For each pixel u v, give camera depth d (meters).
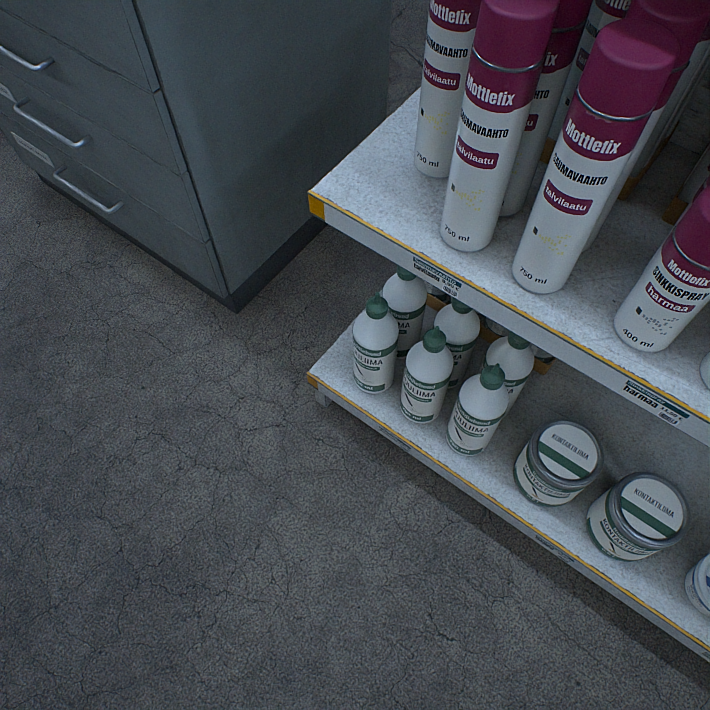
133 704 1.008
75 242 1.492
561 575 1.104
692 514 1.008
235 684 1.022
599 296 0.705
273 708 1.004
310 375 1.137
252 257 1.305
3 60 1.109
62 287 1.426
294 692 1.016
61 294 1.416
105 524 1.154
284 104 1.110
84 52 0.894
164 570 1.113
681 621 0.928
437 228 0.756
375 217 0.765
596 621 1.066
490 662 1.036
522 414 1.098
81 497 1.180
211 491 1.184
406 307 1.000
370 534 1.142
